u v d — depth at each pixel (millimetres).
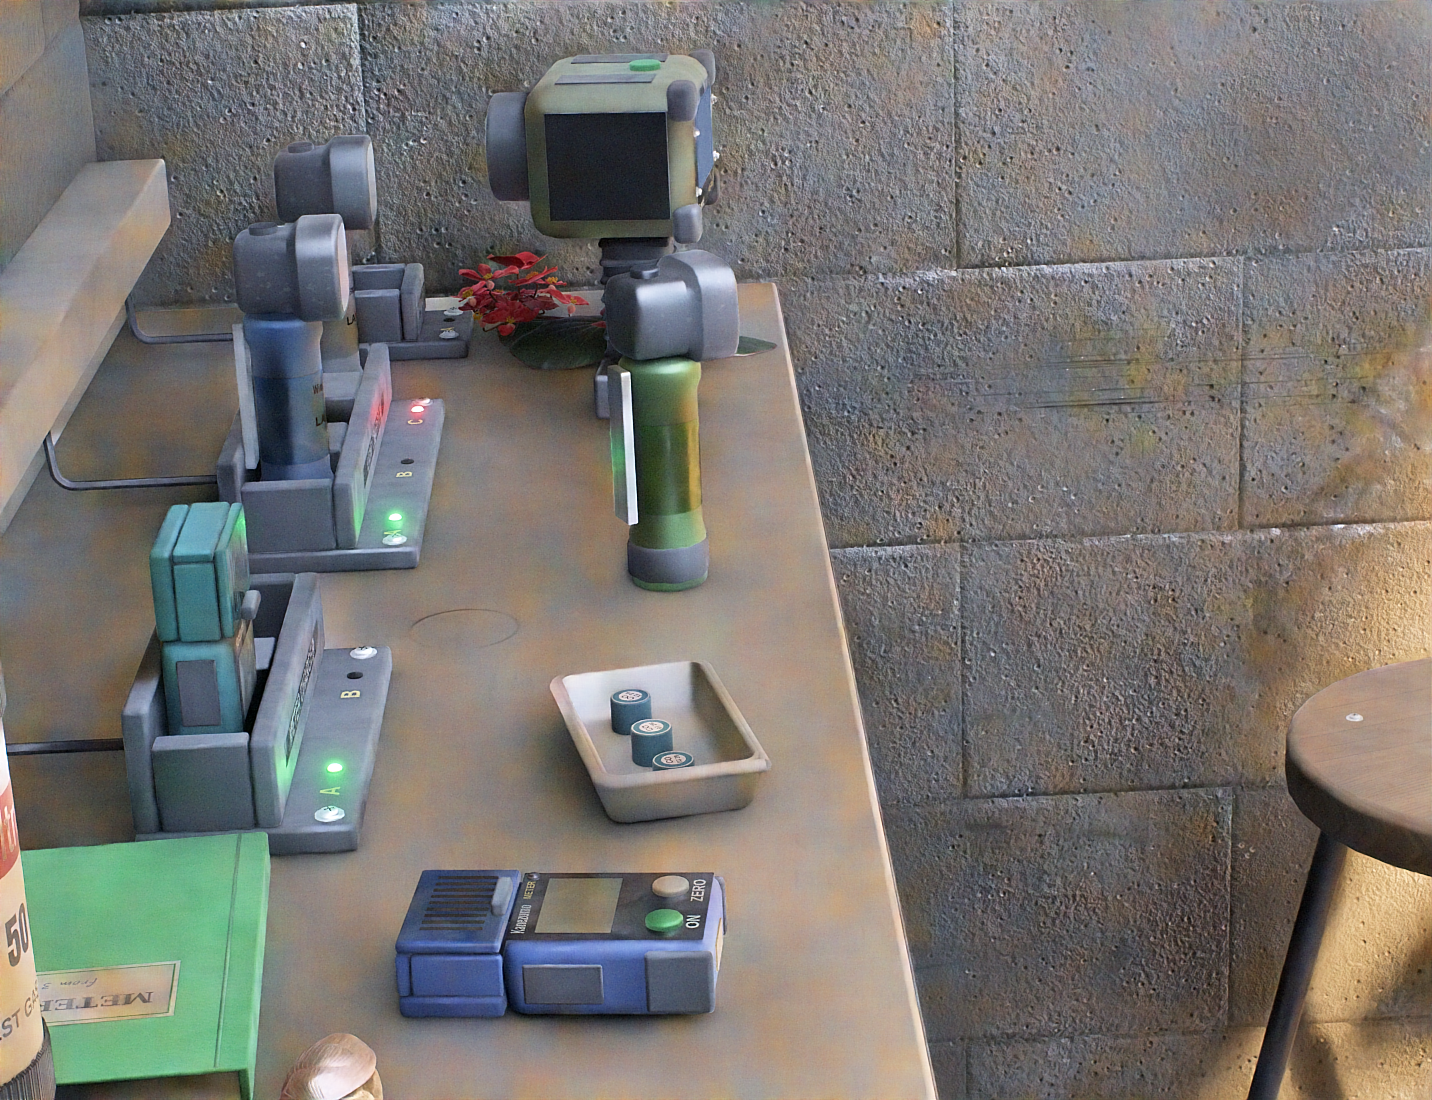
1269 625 2410
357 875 1324
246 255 1643
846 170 2274
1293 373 2338
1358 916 2501
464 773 1423
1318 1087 2554
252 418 1691
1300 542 2386
